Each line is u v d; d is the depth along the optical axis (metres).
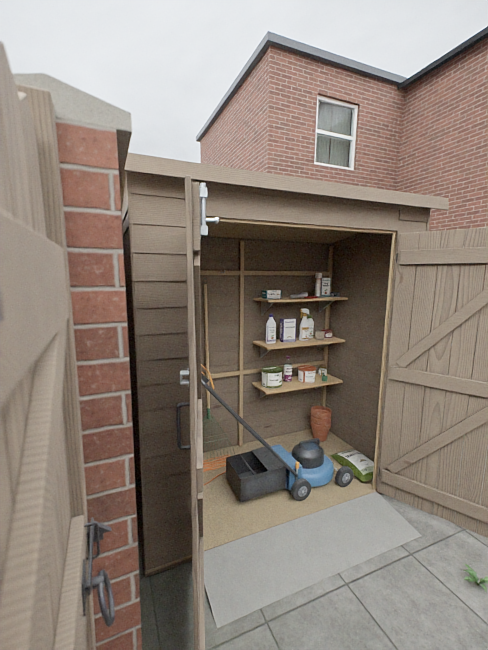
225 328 2.556
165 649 1.331
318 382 2.705
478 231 1.670
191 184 0.834
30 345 0.264
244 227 2.214
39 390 0.366
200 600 1.276
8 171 0.337
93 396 0.668
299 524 1.914
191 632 1.391
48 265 0.380
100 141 0.604
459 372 1.797
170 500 1.608
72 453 0.622
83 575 0.537
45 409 0.351
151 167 1.268
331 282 2.864
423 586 1.604
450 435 1.848
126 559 0.753
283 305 2.736
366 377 2.553
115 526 0.730
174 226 1.412
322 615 1.462
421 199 1.866
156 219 1.375
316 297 2.540
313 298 2.524
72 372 0.600
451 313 1.786
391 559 1.748
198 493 0.996
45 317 0.338
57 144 0.574
